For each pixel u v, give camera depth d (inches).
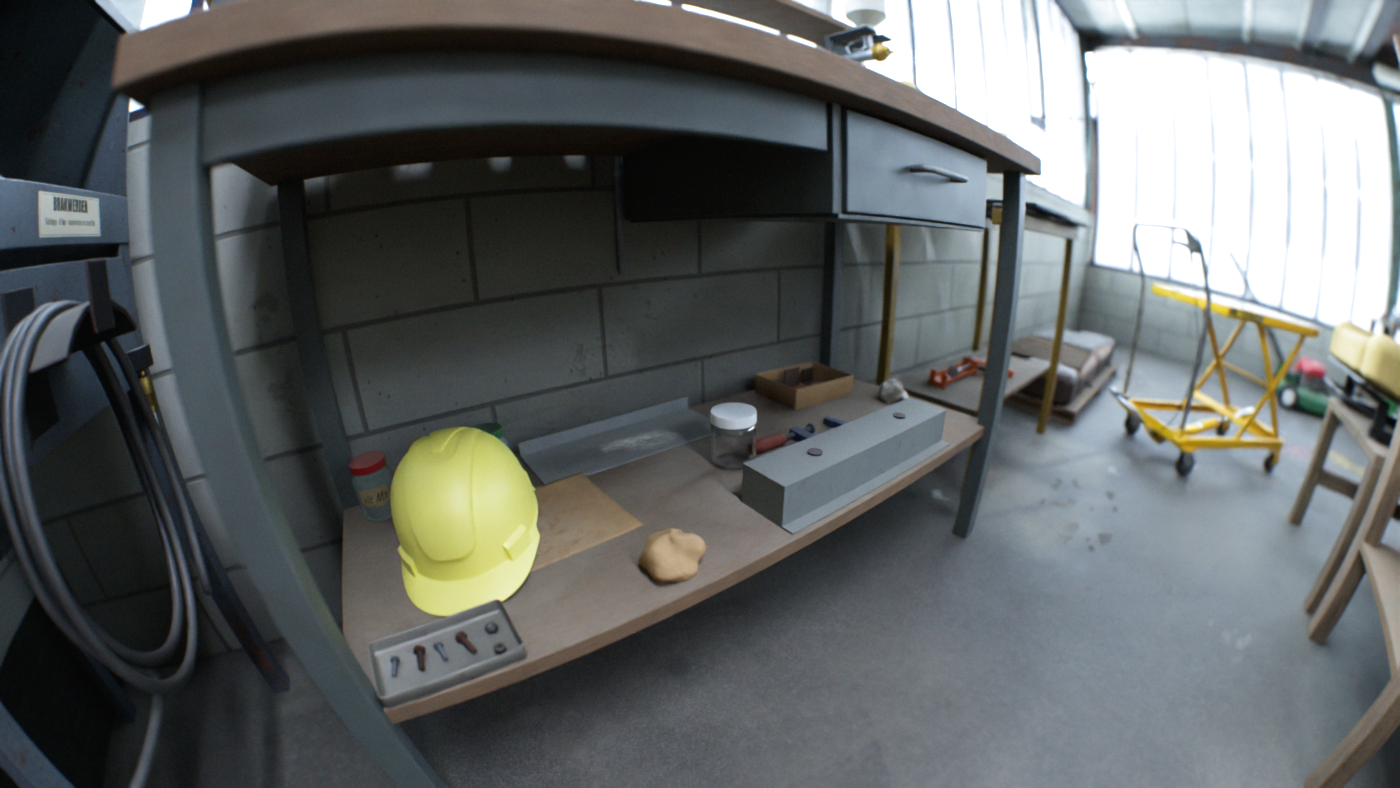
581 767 23.08
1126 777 16.44
